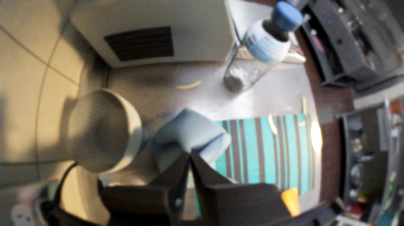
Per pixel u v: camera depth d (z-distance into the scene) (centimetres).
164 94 27.8
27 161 6.5
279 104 30.8
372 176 87.5
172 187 5.6
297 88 32.7
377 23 52.6
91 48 21.6
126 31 16.4
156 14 14.7
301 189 27.0
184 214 23.4
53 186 8.0
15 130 5.2
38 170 8.2
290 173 27.5
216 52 25.6
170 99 27.8
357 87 128.8
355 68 82.0
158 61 26.5
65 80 15.9
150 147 25.4
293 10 9.9
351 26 87.7
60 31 11.8
